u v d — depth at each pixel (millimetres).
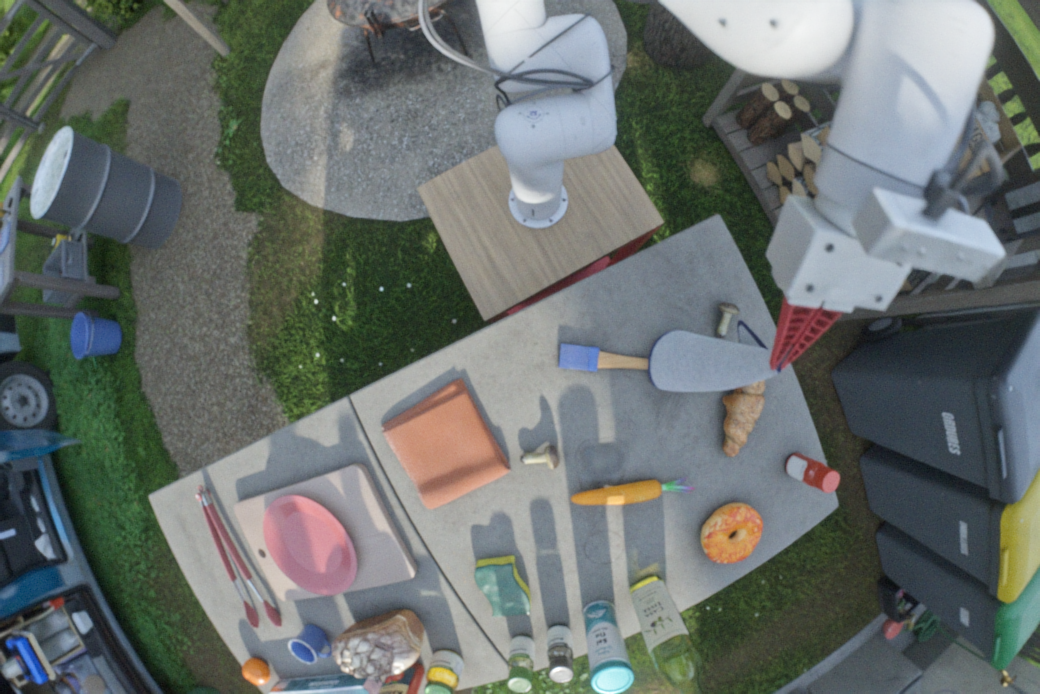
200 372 1360
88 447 1217
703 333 539
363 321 1396
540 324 540
